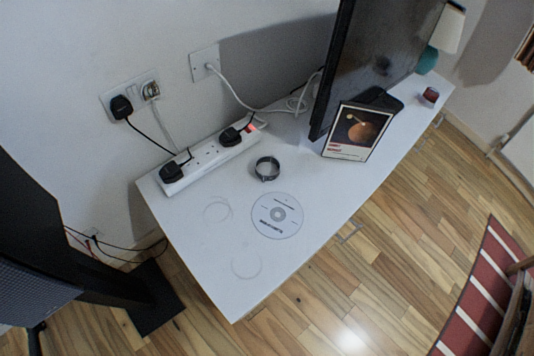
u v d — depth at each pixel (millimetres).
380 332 784
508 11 769
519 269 788
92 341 665
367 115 494
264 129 679
